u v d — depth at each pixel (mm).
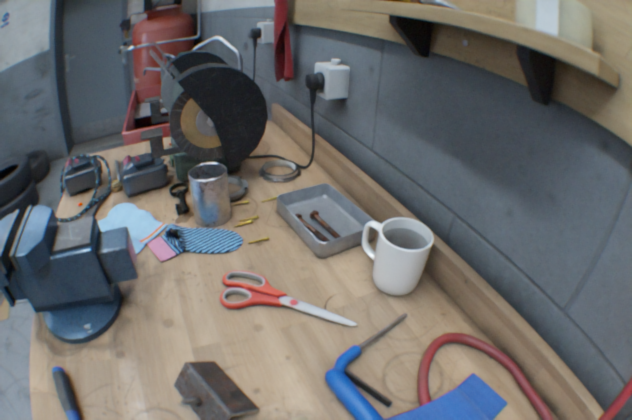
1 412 661
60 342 368
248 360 406
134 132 1027
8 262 303
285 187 775
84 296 393
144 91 1591
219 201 619
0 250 289
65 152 2994
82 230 388
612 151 243
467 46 394
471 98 437
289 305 482
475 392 351
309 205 712
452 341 427
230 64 1778
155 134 622
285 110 1058
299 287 523
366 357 417
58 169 2779
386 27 539
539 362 334
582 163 290
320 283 532
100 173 741
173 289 500
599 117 239
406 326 461
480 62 382
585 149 281
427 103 527
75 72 2874
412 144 589
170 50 2497
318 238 622
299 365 405
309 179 810
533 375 342
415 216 623
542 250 368
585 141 279
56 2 2069
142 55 2457
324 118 881
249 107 669
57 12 2191
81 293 389
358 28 616
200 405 325
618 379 215
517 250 411
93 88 3095
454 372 387
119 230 432
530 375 348
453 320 466
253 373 389
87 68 2932
